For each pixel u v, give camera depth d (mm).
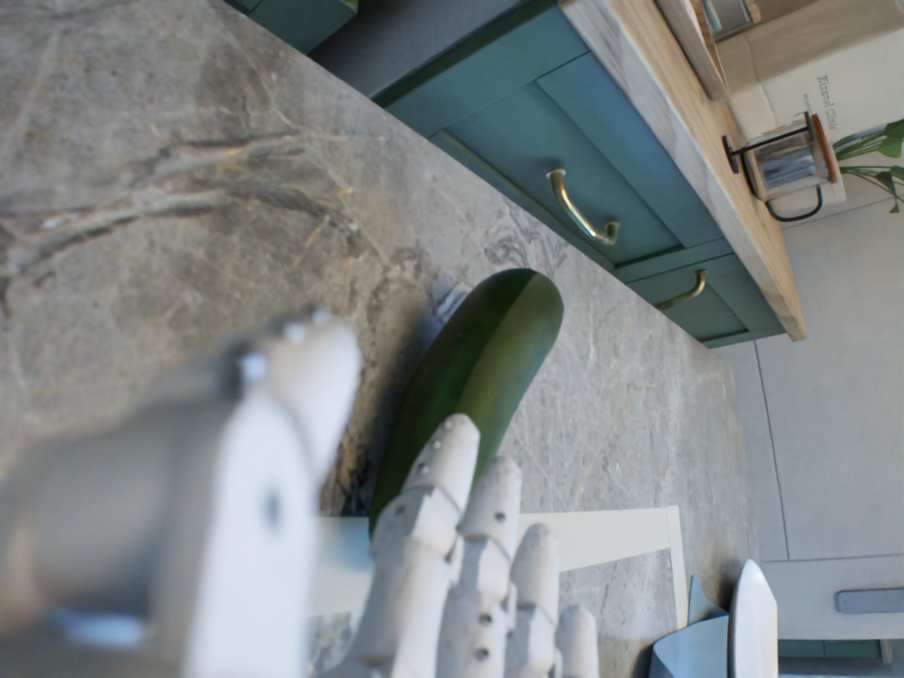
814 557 963
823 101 747
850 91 723
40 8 150
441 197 299
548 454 327
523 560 138
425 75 412
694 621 463
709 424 632
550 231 398
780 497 1032
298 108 230
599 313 436
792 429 1045
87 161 155
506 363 226
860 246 1034
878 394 959
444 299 281
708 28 629
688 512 509
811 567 962
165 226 172
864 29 640
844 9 662
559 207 596
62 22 155
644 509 424
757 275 707
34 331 136
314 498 194
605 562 355
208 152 190
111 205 159
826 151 624
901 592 850
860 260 1029
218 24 204
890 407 941
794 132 562
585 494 353
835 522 955
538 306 242
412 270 266
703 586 504
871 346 985
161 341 164
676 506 484
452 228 300
